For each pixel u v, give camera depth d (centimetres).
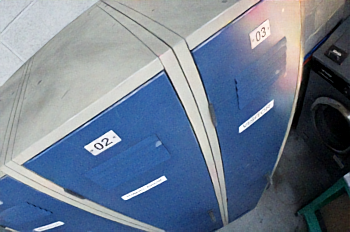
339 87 43.6
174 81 23.6
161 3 28.5
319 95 64.4
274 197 100.9
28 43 64.2
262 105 28.2
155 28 25.2
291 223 77.1
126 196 42.3
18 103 44.7
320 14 48.1
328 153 65.3
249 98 26.4
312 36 58.8
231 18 17.8
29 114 36.3
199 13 20.3
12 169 32.6
